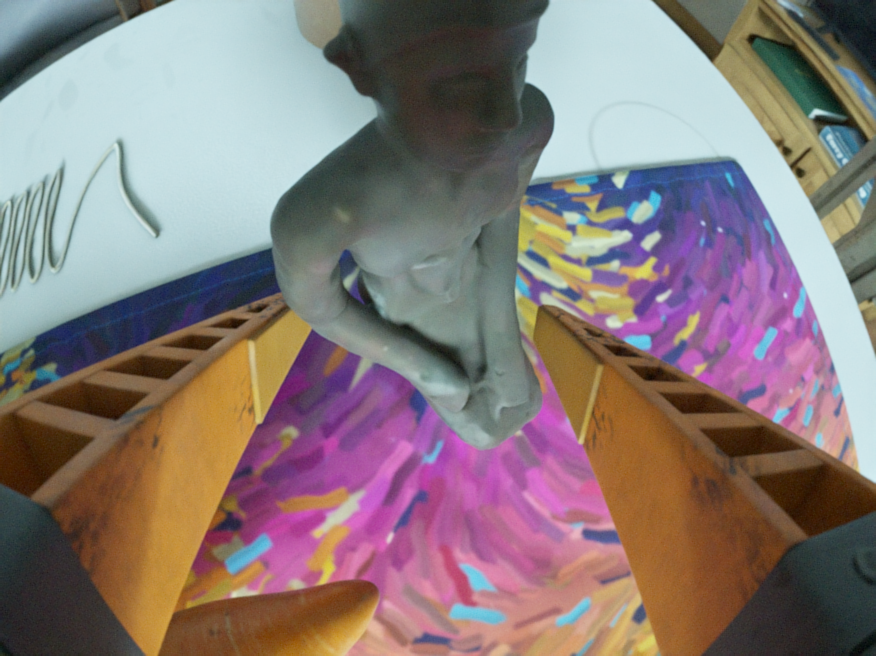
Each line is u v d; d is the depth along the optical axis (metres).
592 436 0.070
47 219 0.137
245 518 0.110
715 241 0.148
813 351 0.137
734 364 0.133
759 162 0.168
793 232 0.157
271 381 0.076
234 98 0.158
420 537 0.112
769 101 0.872
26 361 0.116
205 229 0.138
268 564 0.106
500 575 0.109
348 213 0.055
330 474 0.116
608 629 0.105
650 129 0.165
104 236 0.135
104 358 0.120
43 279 0.128
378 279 0.089
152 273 0.132
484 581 0.109
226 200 0.142
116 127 0.153
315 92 0.160
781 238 0.153
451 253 0.076
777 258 0.149
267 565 0.106
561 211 0.146
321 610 0.076
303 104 0.157
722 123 0.174
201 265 0.133
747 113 0.181
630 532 0.052
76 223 0.137
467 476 0.118
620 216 0.147
